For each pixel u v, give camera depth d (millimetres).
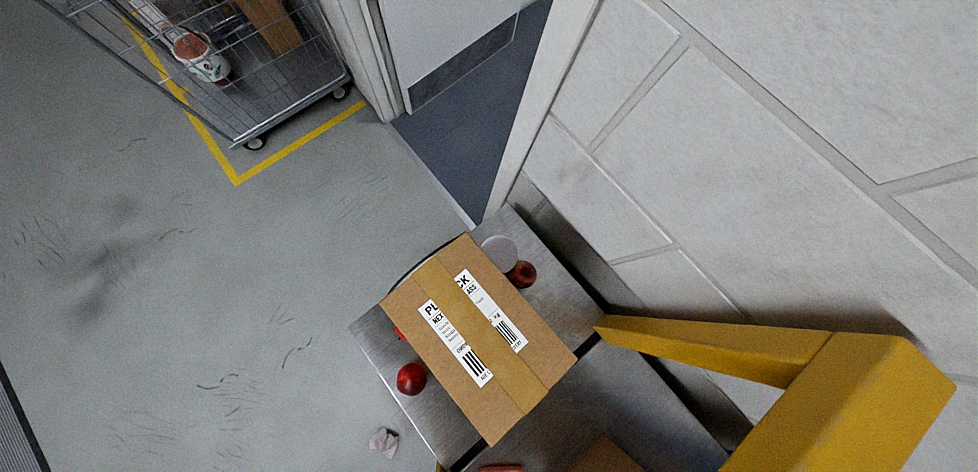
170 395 1388
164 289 1502
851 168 252
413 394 644
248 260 1551
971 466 321
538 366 409
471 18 1510
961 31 175
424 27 1343
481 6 1494
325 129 1750
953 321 258
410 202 1658
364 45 1260
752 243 364
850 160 248
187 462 1326
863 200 256
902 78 202
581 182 569
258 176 1666
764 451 250
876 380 242
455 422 687
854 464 226
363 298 1523
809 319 366
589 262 754
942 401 239
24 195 1596
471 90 1850
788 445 242
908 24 187
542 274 778
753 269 386
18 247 1529
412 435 1381
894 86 206
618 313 805
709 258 433
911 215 240
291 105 1559
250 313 1488
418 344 411
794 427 250
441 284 431
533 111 528
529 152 654
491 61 1908
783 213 314
